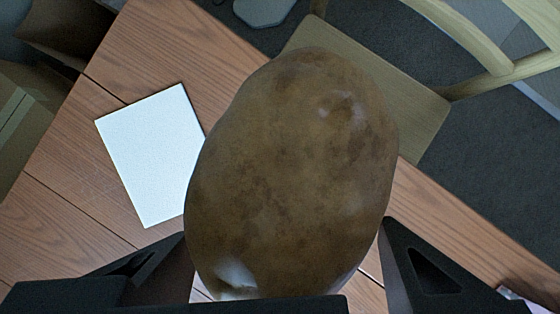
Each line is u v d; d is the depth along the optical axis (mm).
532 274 436
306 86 100
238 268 99
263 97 102
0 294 466
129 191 435
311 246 98
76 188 441
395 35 1108
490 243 432
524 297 441
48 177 440
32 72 808
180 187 432
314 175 97
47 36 842
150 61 416
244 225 96
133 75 419
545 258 1193
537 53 475
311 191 97
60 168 438
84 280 84
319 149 98
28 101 705
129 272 106
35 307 79
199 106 421
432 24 1099
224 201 98
